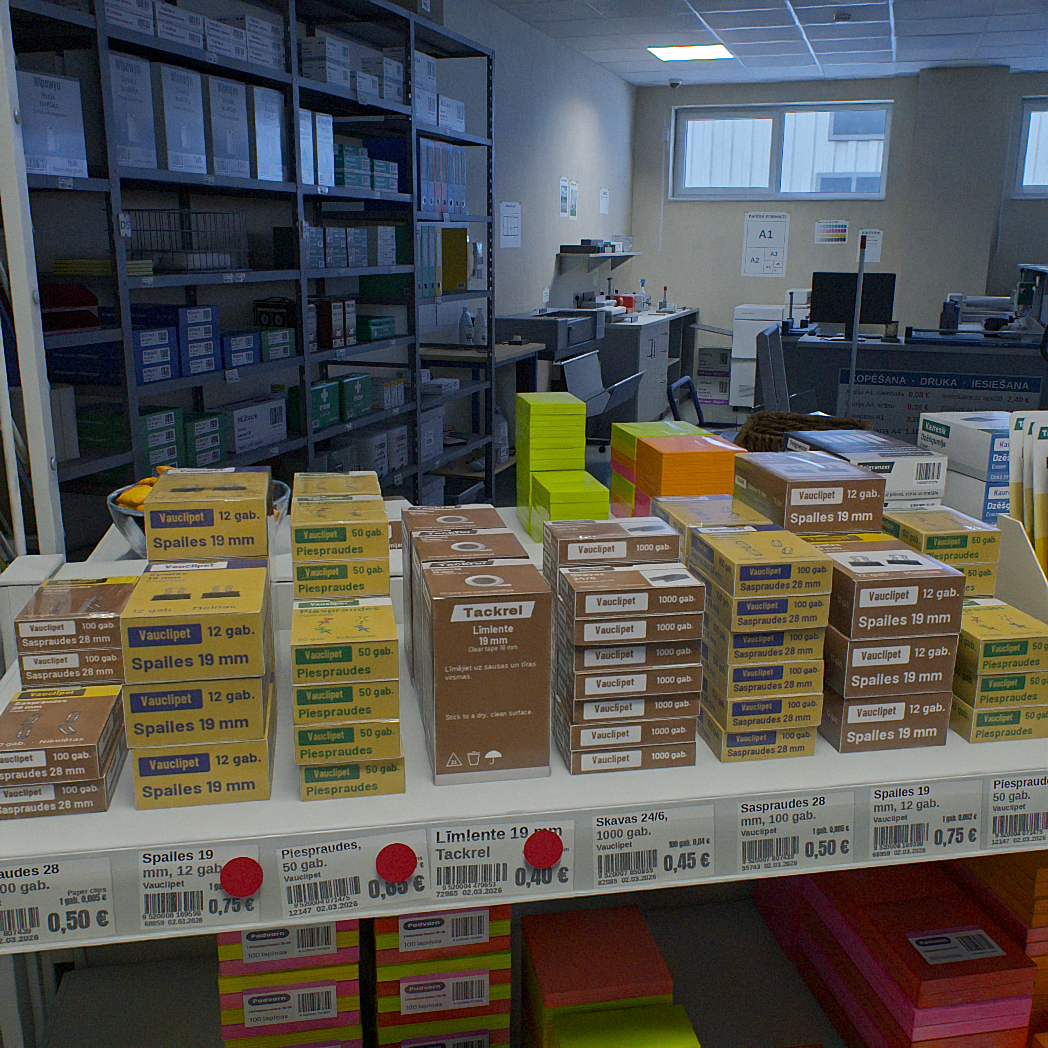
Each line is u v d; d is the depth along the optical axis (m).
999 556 0.667
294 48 3.793
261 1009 0.603
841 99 9.894
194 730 0.509
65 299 3.054
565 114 8.407
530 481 0.983
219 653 0.502
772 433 3.095
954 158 9.275
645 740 0.553
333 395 4.345
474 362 6.073
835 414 6.627
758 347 3.784
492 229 5.758
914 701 0.577
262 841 0.494
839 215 10.134
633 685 0.544
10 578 0.715
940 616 0.567
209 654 0.501
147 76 3.134
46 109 2.781
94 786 0.508
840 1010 0.727
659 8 6.921
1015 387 6.274
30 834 0.493
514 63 7.260
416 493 5.173
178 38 3.240
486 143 5.578
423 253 5.023
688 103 10.316
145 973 0.785
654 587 0.534
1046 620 0.625
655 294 10.844
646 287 10.856
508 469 7.507
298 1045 0.615
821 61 8.883
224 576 0.550
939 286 9.551
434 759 0.536
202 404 4.255
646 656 0.543
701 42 8.084
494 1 6.758
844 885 0.720
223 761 0.515
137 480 3.202
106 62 2.926
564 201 8.576
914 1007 0.636
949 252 9.461
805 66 9.144
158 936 0.488
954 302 6.652
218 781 0.517
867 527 0.647
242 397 4.571
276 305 4.458
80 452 3.144
